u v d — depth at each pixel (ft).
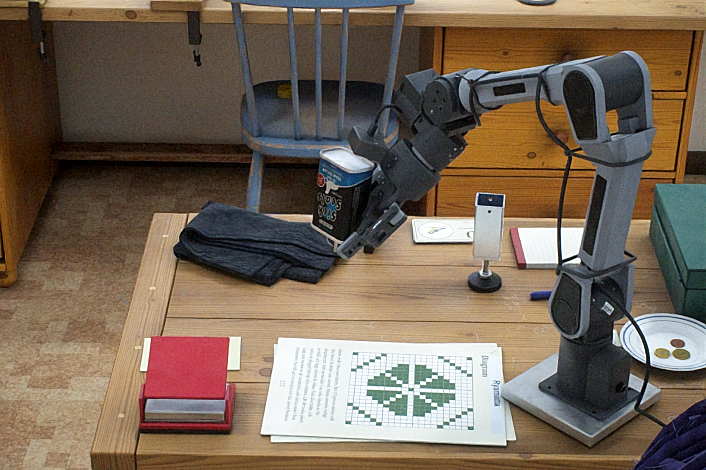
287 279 6.829
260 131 10.754
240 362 6.227
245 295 6.700
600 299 5.694
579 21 10.107
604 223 5.469
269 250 6.883
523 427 5.855
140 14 10.100
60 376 10.524
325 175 6.300
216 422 5.776
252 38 12.881
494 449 5.727
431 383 6.087
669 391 6.086
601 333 5.782
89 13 10.098
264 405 5.960
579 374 5.830
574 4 10.269
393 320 6.535
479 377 6.130
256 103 11.190
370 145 6.163
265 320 6.518
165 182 13.195
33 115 12.002
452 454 5.696
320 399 5.977
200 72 13.044
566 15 10.091
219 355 5.864
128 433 5.784
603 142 5.273
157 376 5.797
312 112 11.056
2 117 10.951
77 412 10.149
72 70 13.041
